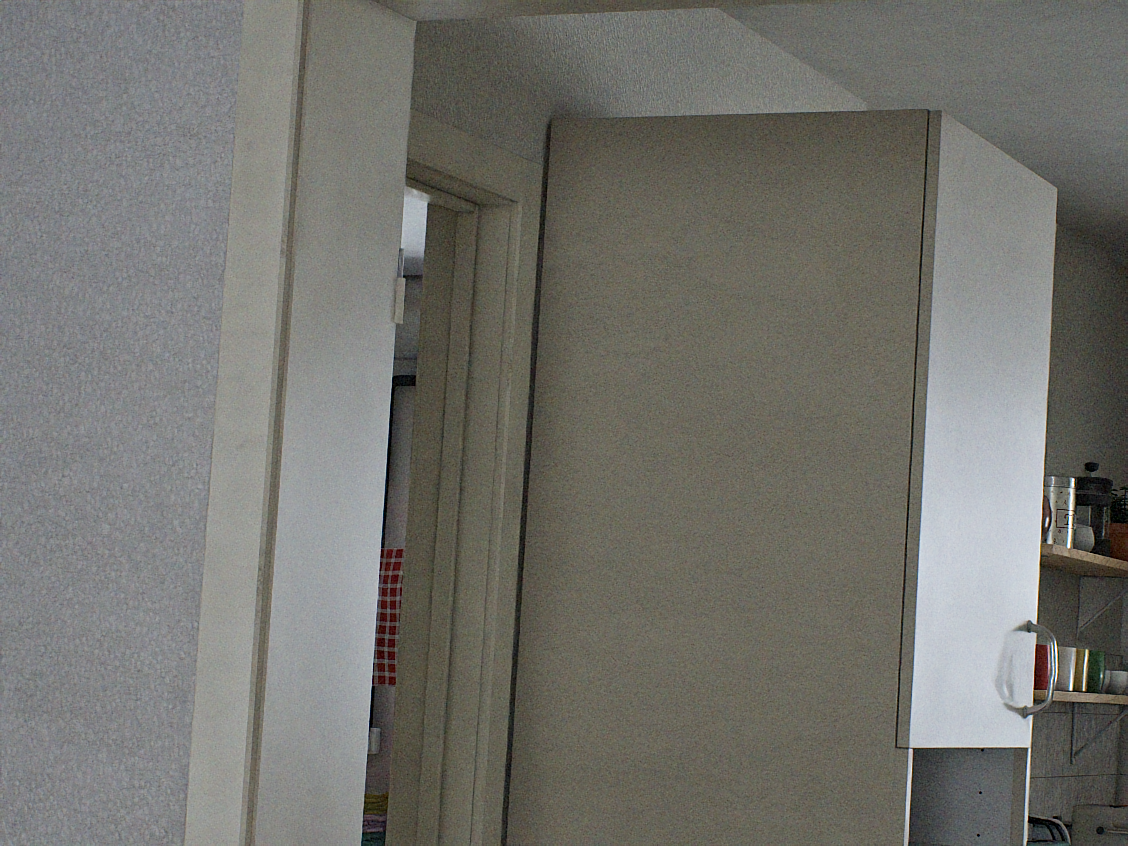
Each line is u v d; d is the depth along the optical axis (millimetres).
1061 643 6697
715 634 3878
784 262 3889
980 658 4036
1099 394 6971
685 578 3904
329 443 2715
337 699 2740
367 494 2785
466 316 3967
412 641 3965
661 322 3958
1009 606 4165
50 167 2777
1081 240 6784
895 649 3768
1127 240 6767
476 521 3942
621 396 3972
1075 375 6761
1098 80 5021
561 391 4012
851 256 3849
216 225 2690
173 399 2691
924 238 3810
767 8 4632
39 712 2719
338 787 2745
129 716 2676
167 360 2698
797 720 3816
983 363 4018
